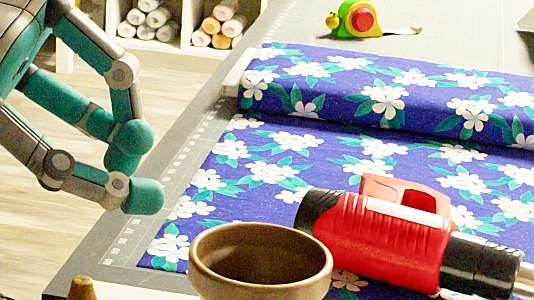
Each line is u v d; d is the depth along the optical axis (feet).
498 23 7.232
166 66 15.796
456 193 4.616
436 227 3.688
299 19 6.820
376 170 4.752
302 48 5.635
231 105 5.316
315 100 5.150
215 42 15.598
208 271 2.878
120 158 2.170
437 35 6.801
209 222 4.152
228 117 5.167
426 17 7.170
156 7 15.610
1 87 2.050
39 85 2.230
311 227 3.787
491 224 4.377
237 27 15.439
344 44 6.419
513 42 6.846
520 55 6.598
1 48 1.978
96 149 12.924
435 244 3.661
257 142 4.910
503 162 4.985
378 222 3.724
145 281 3.721
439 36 6.785
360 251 3.739
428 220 3.713
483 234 4.287
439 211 4.016
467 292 3.703
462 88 5.316
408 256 3.684
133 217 4.140
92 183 2.078
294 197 4.423
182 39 15.462
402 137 5.137
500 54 6.569
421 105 5.112
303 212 3.799
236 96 5.249
